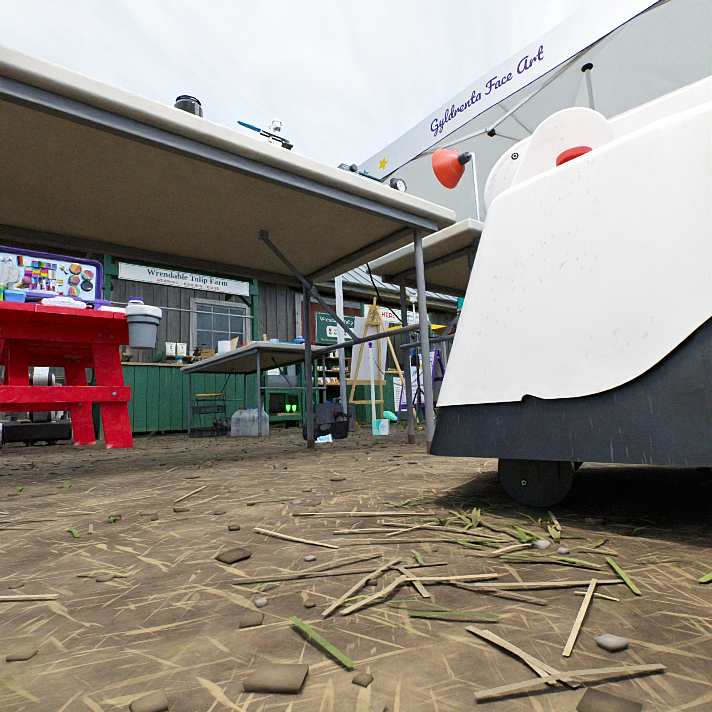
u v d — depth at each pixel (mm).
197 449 2151
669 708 167
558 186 504
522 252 516
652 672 190
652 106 550
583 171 485
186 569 356
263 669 200
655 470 772
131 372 5602
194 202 1238
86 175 1082
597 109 4074
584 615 245
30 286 2758
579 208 476
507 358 493
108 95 847
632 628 228
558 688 182
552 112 4082
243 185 1161
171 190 1169
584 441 414
